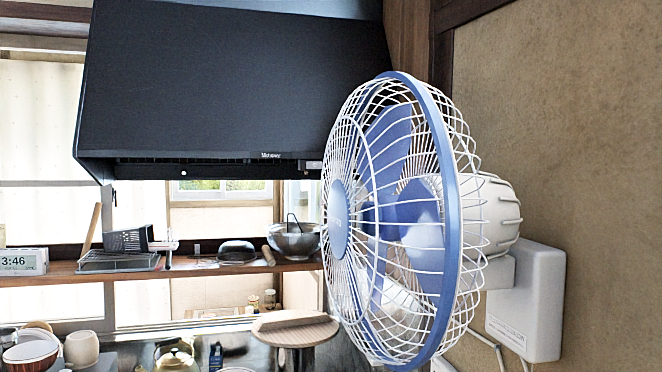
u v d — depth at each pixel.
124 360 1.738
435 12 0.980
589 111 0.588
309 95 1.131
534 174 0.690
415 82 0.506
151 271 1.550
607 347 0.564
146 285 3.105
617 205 0.548
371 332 0.671
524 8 0.710
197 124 1.024
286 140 1.059
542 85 0.672
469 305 0.871
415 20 1.096
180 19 1.142
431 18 0.999
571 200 0.619
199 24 1.149
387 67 1.232
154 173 1.309
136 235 1.685
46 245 1.659
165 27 1.121
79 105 0.979
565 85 0.628
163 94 1.038
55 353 1.291
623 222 0.540
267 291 3.214
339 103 1.142
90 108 0.982
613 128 0.553
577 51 0.607
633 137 0.526
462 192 0.585
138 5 1.131
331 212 0.614
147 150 0.971
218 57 1.118
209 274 1.600
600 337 0.574
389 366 0.575
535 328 0.620
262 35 1.181
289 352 1.667
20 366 1.227
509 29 0.746
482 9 0.808
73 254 1.684
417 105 1.088
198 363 1.811
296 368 1.672
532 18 0.692
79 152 0.937
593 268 0.584
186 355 1.641
